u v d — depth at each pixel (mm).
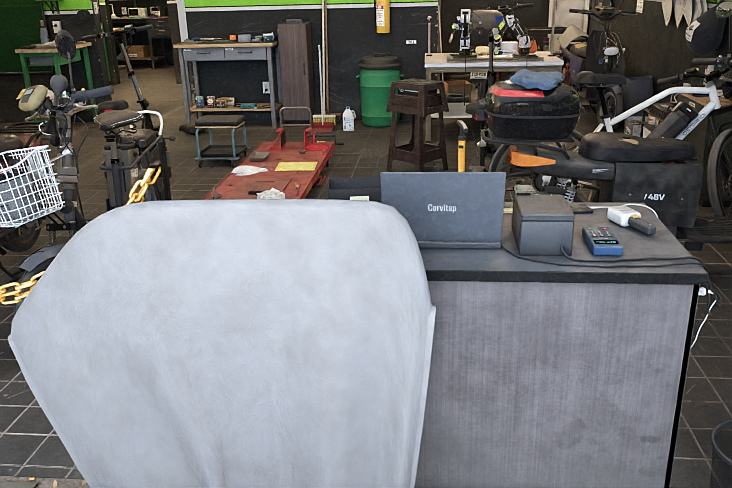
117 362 1869
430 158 5528
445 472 2131
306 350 1776
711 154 3832
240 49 7153
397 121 7407
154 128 6038
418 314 1731
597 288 1883
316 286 1721
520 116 3157
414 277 1701
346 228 1673
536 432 2053
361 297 1721
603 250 1941
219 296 1762
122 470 1939
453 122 7495
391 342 1771
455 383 2022
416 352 1758
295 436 1886
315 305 1736
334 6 7364
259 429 1903
